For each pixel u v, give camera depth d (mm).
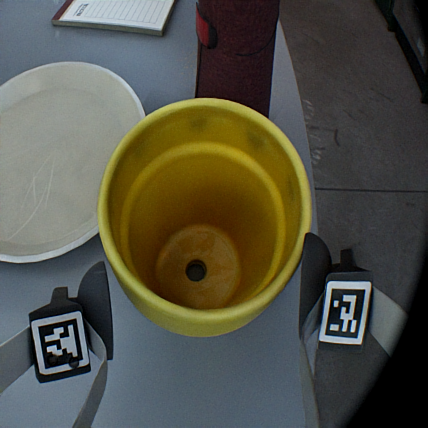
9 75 393
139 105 285
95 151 290
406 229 670
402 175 773
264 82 178
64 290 134
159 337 196
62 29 418
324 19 1328
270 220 158
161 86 318
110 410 175
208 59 178
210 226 218
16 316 230
